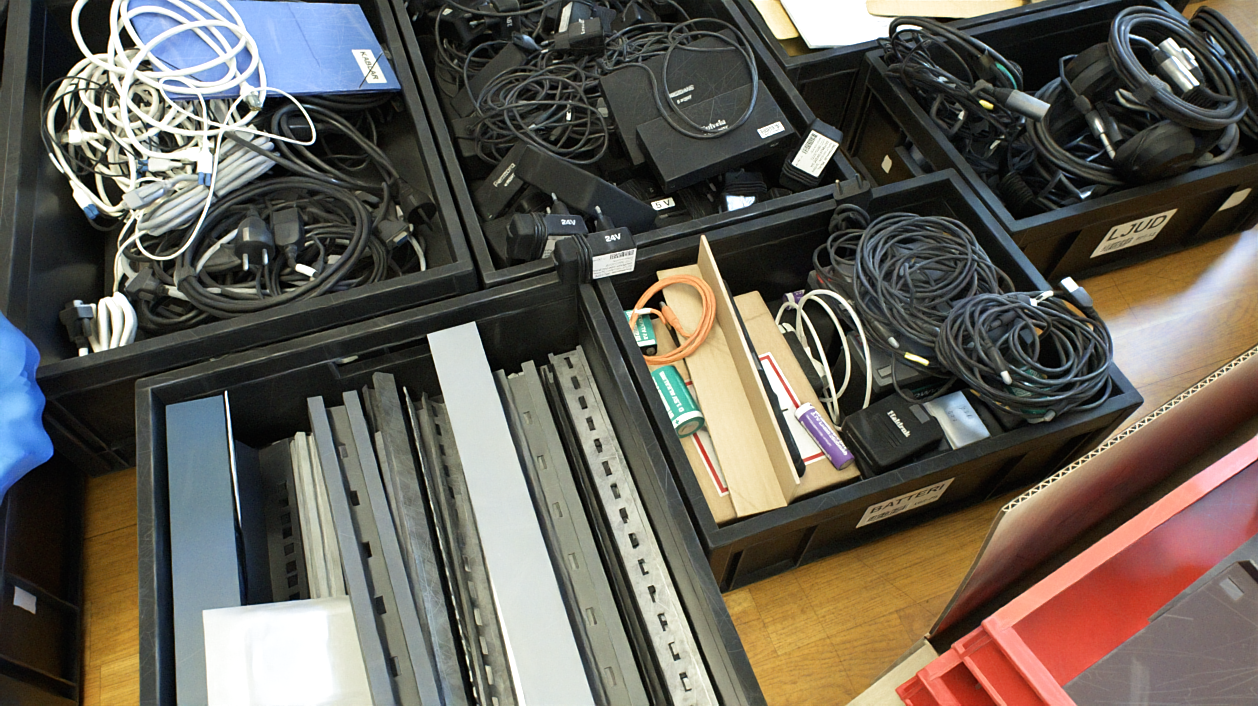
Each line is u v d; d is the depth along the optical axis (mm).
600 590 671
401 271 917
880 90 945
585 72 959
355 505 754
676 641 675
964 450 663
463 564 697
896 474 650
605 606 664
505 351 820
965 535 775
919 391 786
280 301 783
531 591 606
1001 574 554
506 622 593
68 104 903
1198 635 427
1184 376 879
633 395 689
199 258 843
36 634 663
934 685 513
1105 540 426
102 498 788
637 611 670
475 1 1065
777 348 794
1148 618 486
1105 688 427
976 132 936
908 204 854
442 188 789
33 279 763
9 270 726
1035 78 1081
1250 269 963
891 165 980
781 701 690
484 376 711
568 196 799
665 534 677
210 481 668
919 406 728
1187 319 921
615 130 937
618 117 894
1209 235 977
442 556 746
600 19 974
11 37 951
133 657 706
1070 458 769
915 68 868
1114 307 930
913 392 782
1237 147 951
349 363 795
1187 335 909
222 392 724
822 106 1026
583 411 797
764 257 842
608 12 1083
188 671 582
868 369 744
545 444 768
